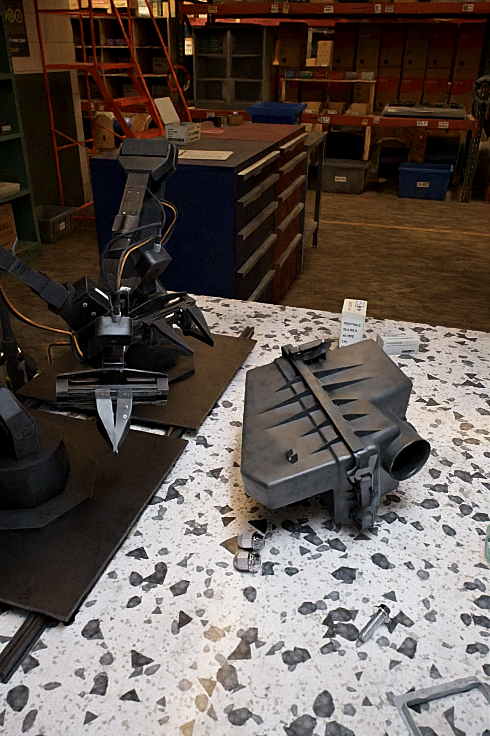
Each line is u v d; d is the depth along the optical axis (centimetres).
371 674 66.9
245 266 276.1
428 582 78.4
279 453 81.0
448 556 82.5
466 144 680.4
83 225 525.0
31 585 74.1
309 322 151.7
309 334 145.4
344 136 694.6
